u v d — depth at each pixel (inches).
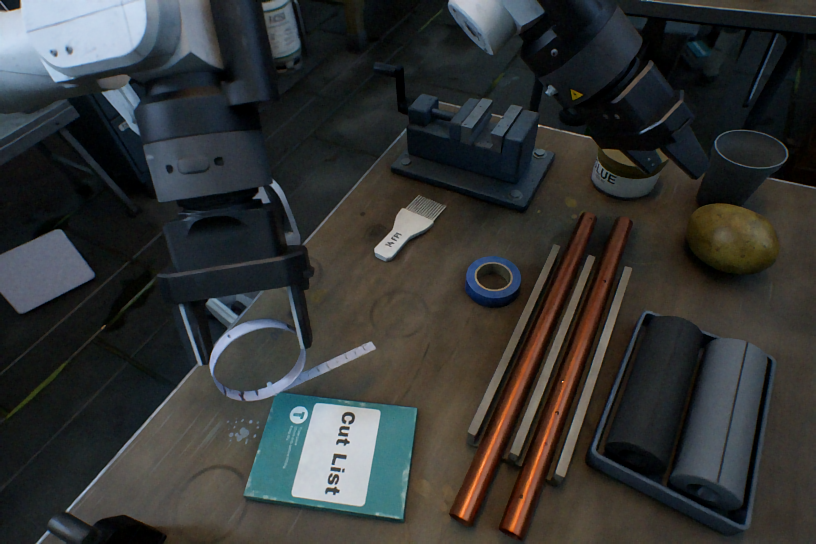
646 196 25.74
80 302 65.74
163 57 12.37
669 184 26.17
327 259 24.69
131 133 69.86
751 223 20.37
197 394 20.47
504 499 16.97
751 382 16.89
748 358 17.37
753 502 15.36
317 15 116.71
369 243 25.16
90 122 68.08
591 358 19.76
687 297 21.60
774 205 24.61
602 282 21.03
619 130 18.94
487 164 26.28
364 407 19.08
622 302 21.70
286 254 14.89
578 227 23.26
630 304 21.60
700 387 17.45
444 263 23.93
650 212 24.99
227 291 14.71
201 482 18.15
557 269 21.96
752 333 20.25
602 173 25.46
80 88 14.39
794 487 16.55
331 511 17.11
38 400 56.78
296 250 15.32
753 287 21.66
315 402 19.37
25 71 14.47
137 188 80.40
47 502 49.35
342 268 24.24
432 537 16.40
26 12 12.44
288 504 17.35
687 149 18.44
